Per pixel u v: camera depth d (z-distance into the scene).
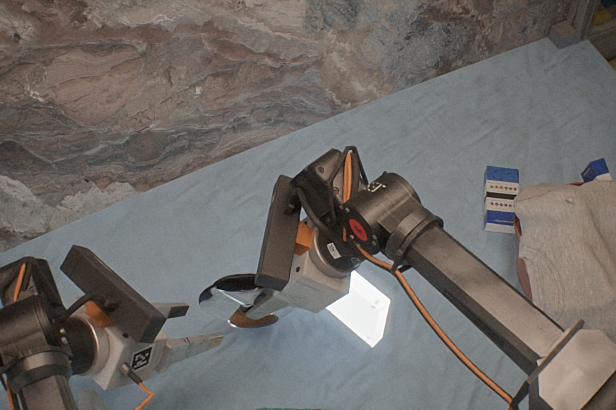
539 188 1.002
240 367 1.008
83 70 0.901
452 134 1.215
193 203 1.151
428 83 1.275
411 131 1.219
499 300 0.588
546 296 0.958
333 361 1.011
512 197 1.118
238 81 1.060
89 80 0.920
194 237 1.119
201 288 1.074
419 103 1.251
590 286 0.934
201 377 1.001
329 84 1.163
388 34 1.127
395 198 0.651
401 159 1.189
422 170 1.177
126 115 1.006
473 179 1.166
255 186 1.166
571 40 1.314
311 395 0.985
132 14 0.867
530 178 1.166
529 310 0.579
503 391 0.583
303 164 1.187
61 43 0.848
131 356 0.692
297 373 1.003
